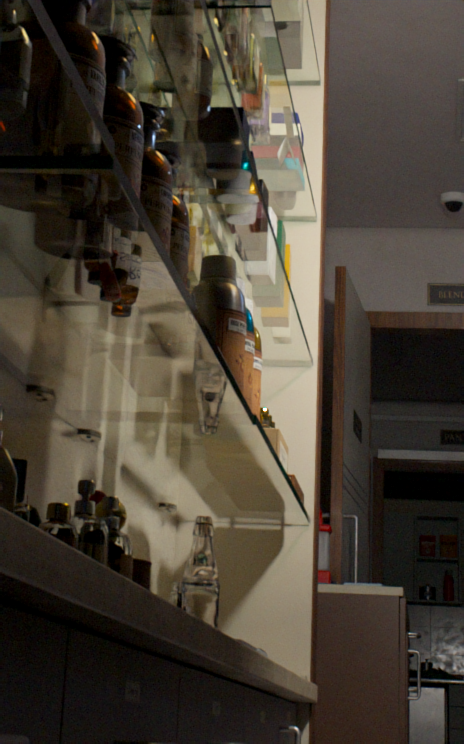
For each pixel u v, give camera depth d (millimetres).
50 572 863
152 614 1178
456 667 12160
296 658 2903
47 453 2010
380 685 4555
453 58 5284
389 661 4575
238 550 2989
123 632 1175
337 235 7067
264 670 1965
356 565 5661
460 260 6942
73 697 1088
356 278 6981
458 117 5753
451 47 5202
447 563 12442
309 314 3138
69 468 2132
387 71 5416
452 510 12604
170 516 2957
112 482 2420
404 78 5464
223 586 2969
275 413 3075
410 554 12228
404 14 4988
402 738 4496
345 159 6253
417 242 7001
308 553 2969
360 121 5863
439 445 10337
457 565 12425
